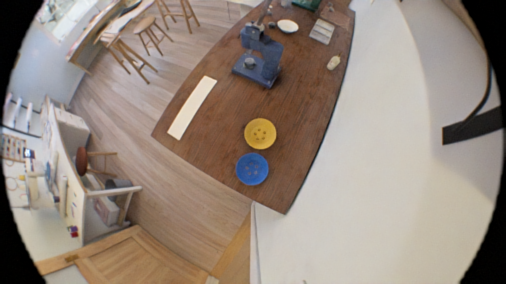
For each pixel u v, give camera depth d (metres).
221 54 0.543
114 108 1.459
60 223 0.376
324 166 0.392
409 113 0.146
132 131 1.403
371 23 0.374
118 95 1.492
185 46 1.607
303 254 0.238
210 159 0.471
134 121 1.425
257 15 0.595
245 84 0.518
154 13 1.827
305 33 0.575
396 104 0.184
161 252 1.056
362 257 0.117
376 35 0.317
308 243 0.250
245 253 1.202
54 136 0.594
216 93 0.511
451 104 0.061
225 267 1.165
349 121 0.361
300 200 0.423
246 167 0.463
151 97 1.476
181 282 0.831
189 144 0.478
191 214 1.266
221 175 0.462
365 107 0.299
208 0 1.833
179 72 1.530
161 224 1.234
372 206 0.157
